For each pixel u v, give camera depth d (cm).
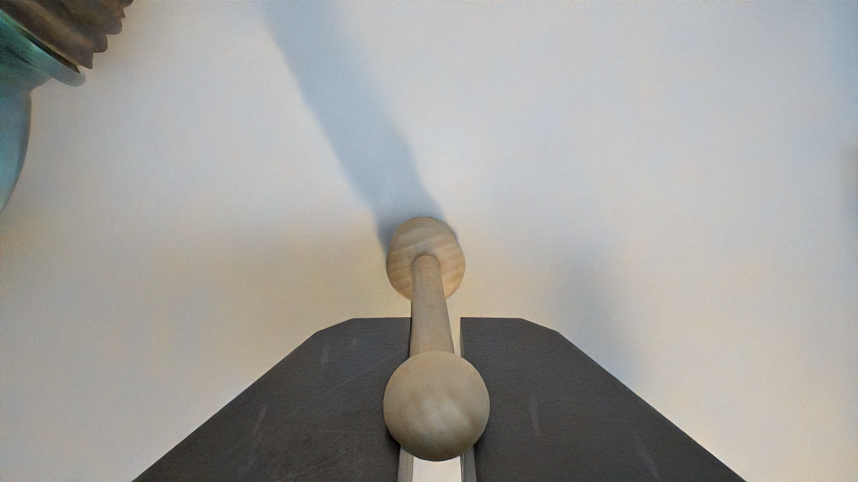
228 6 15.7
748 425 17.8
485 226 16.8
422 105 16.2
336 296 17.0
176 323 17.0
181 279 16.8
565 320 17.2
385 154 16.4
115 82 16.0
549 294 17.1
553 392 7.1
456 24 15.9
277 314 17.0
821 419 17.9
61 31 11.5
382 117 16.2
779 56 16.2
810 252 17.1
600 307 17.2
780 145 16.6
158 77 16.0
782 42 16.1
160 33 15.8
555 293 17.1
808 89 16.3
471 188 16.6
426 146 16.4
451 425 5.9
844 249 17.1
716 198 16.8
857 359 17.6
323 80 16.1
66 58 12.3
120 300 16.9
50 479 17.7
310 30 15.9
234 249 16.7
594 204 16.7
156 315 17.0
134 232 16.6
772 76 16.3
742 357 17.5
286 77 16.0
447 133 16.3
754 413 17.8
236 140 16.3
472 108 16.3
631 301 17.2
